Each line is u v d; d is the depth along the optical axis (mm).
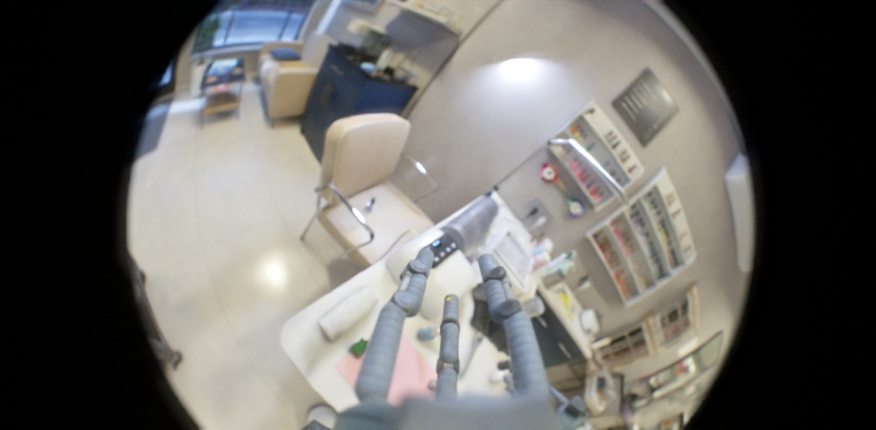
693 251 566
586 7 467
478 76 1024
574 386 1370
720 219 372
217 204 749
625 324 977
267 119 1317
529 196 1145
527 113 976
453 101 1168
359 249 807
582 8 486
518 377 71
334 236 820
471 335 528
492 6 752
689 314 580
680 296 664
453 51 1018
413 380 361
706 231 479
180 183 533
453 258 523
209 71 542
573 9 523
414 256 474
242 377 438
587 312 1010
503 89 987
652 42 331
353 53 1028
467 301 597
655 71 428
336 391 263
